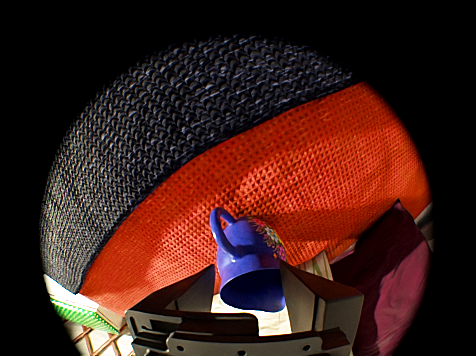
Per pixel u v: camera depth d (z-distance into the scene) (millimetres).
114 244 261
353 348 247
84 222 199
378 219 290
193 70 109
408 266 210
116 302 406
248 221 203
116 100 111
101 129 127
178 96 124
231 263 167
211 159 184
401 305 202
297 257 332
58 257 244
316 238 300
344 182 222
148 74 102
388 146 182
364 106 144
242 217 224
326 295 58
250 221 203
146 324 53
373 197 248
